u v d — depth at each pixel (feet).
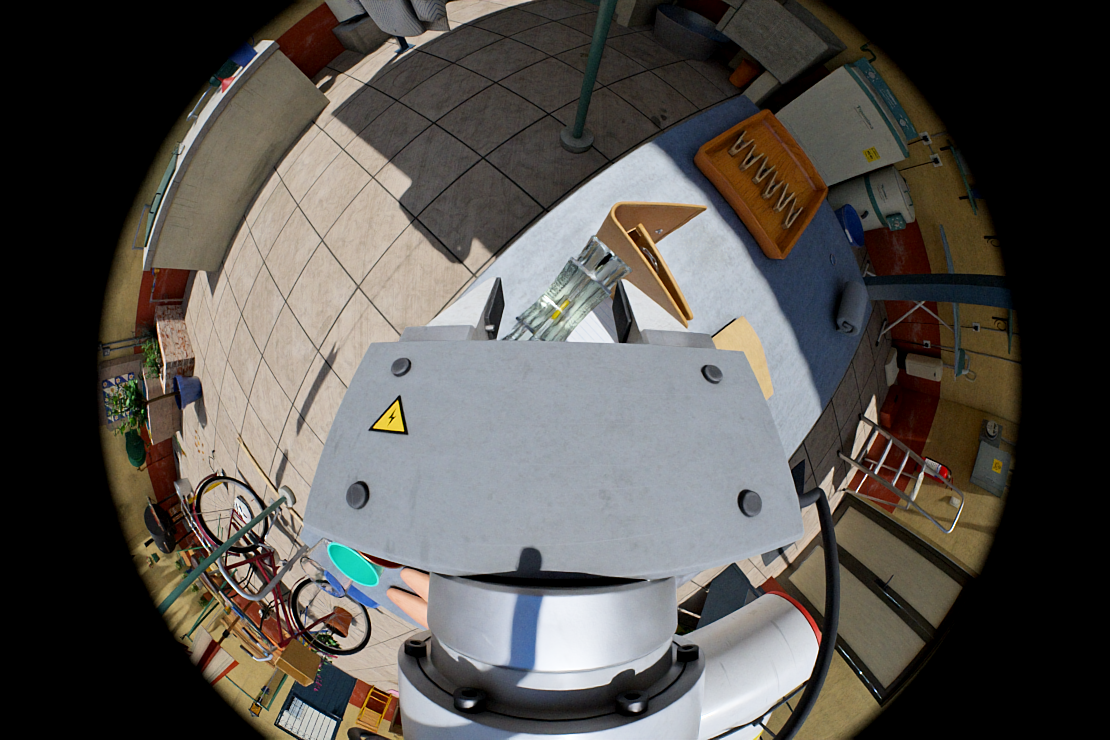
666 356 0.241
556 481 0.171
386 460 0.172
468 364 0.229
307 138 2.330
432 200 3.025
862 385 4.231
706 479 0.170
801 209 0.814
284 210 2.644
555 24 2.243
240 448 3.341
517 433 0.192
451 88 2.568
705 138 0.784
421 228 3.085
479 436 0.189
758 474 0.170
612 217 0.492
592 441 0.189
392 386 0.213
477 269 3.271
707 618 3.956
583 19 2.204
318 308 3.122
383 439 0.182
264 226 2.615
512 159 2.993
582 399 0.211
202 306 2.559
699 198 0.842
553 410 0.204
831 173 2.356
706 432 0.194
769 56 1.181
